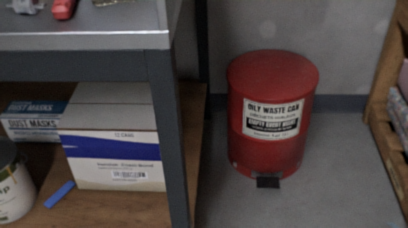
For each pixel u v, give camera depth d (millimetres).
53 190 1226
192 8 1465
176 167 765
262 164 1396
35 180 1262
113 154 1104
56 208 1172
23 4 633
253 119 1279
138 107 1101
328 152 1539
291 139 1325
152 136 1043
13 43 614
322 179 1439
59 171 1286
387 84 1507
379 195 1369
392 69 1462
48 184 1246
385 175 1434
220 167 1517
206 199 1406
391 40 1388
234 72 1314
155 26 589
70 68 635
